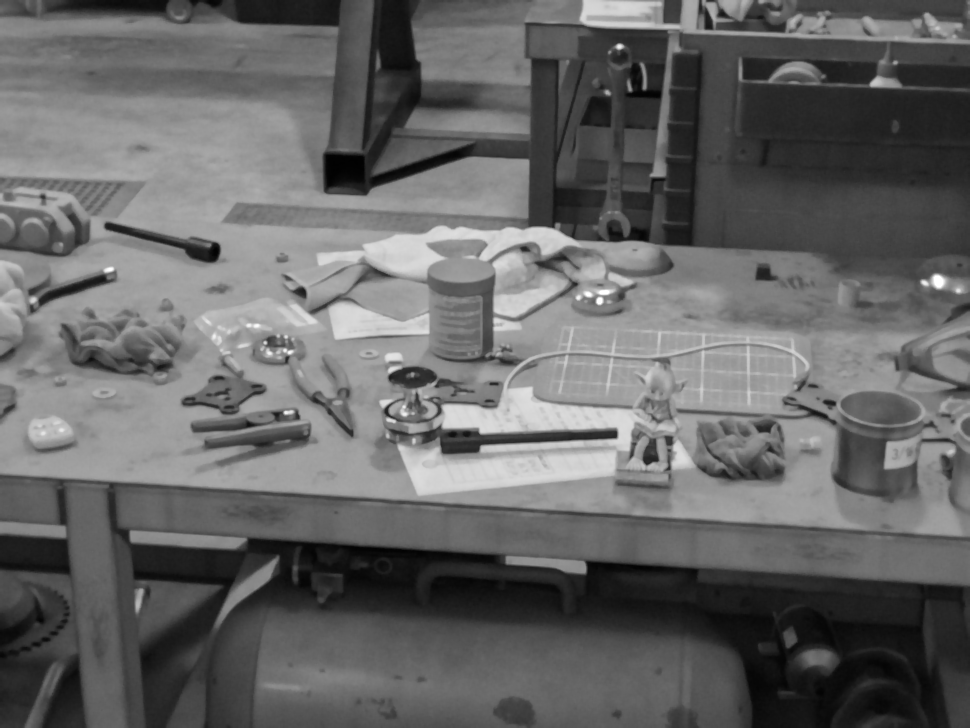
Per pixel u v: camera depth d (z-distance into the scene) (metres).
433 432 1.879
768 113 2.236
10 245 2.372
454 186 5.362
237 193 5.289
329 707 1.982
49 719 2.327
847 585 2.549
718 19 2.488
